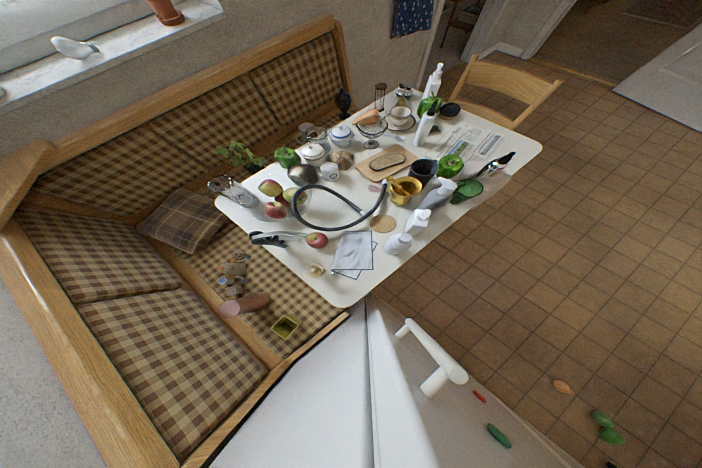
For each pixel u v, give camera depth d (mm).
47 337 434
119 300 598
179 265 968
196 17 654
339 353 468
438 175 657
